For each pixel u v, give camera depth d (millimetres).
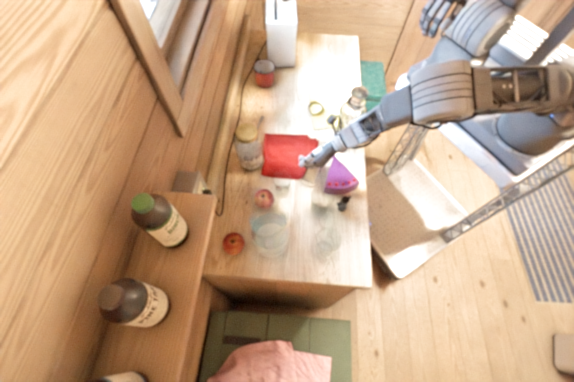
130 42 484
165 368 453
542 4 1844
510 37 922
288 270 900
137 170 535
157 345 467
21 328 323
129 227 523
